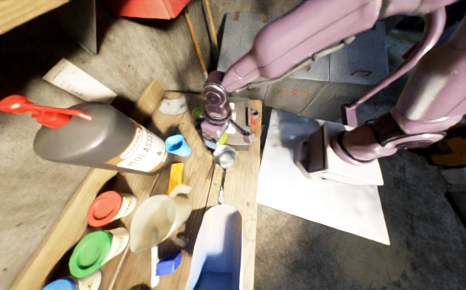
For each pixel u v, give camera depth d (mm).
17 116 254
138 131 311
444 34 1960
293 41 119
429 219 1110
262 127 1554
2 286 260
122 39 437
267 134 609
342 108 484
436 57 135
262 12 1008
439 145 1197
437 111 172
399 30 2771
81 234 369
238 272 289
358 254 996
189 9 833
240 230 343
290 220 1100
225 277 318
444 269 958
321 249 1009
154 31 569
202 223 352
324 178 459
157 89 603
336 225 439
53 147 211
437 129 205
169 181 432
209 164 475
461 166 1252
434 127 202
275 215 1117
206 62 1253
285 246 1017
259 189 492
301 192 488
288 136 605
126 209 375
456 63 124
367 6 91
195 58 1004
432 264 971
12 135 251
